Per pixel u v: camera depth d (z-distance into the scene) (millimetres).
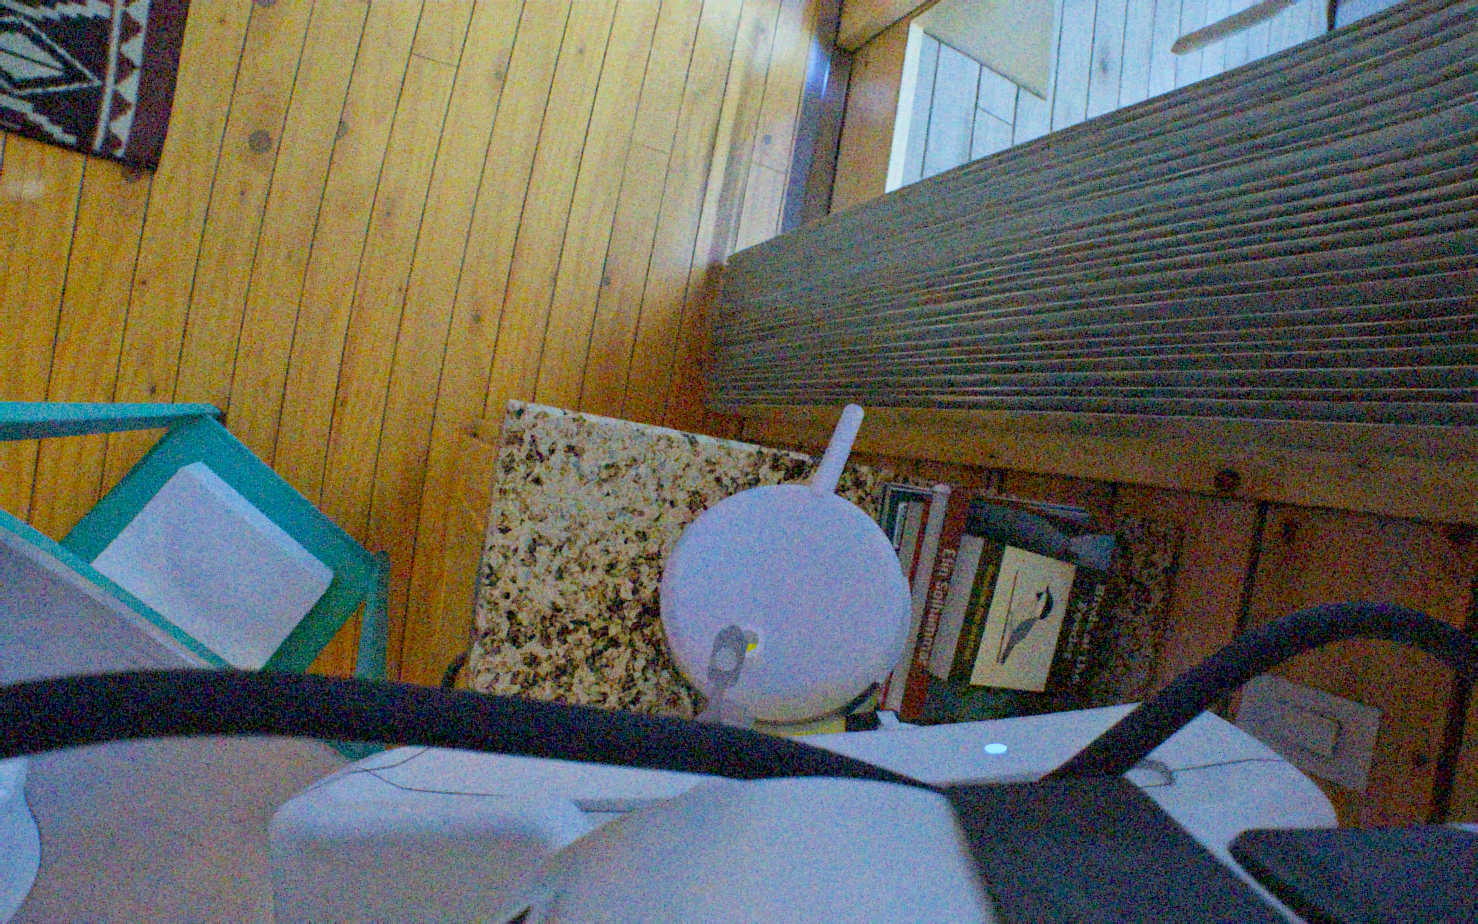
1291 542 603
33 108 969
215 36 1064
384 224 1222
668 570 216
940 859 55
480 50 1261
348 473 1235
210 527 934
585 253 1395
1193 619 677
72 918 402
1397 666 514
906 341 977
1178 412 608
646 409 1482
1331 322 488
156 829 418
